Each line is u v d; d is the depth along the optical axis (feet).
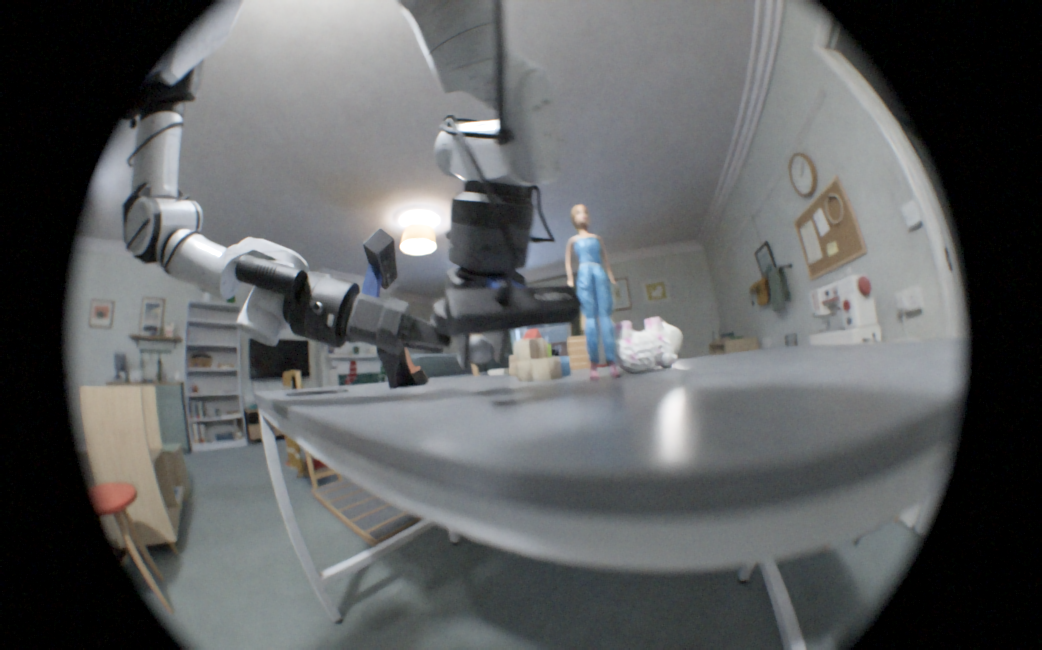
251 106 2.006
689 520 0.218
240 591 1.019
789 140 2.311
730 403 0.385
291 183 4.741
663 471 0.215
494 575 2.536
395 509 3.923
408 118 4.064
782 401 0.300
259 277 0.652
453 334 0.680
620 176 6.710
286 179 4.512
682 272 11.694
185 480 2.256
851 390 0.205
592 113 4.348
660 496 0.212
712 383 0.630
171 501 1.276
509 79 0.416
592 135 5.075
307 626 1.086
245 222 5.296
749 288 6.631
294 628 0.972
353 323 0.853
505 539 0.332
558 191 7.602
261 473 4.603
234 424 6.402
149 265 3.133
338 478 5.002
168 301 4.210
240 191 3.990
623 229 10.330
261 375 8.051
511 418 0.558
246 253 0.698
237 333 7.322
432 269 13.444
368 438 0.447
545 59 2.977
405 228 7.984
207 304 5.737
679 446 0.261
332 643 1.009
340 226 7.643
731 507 0.173
